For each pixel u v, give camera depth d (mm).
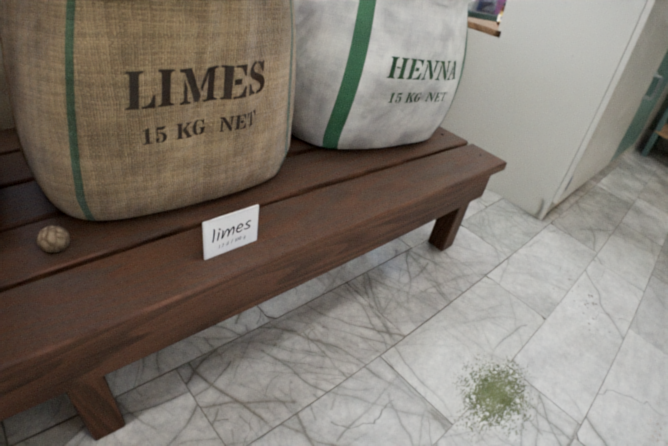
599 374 753
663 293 1034
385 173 714
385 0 580
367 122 694
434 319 816
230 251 478
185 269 440
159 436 525
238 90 447
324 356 698
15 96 387
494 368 732
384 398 647
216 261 460
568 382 727
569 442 617
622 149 1782
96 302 377
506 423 637
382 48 609
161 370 612
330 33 610
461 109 1348
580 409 677
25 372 316
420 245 1019
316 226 549
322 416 602
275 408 600
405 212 654
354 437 582
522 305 895
